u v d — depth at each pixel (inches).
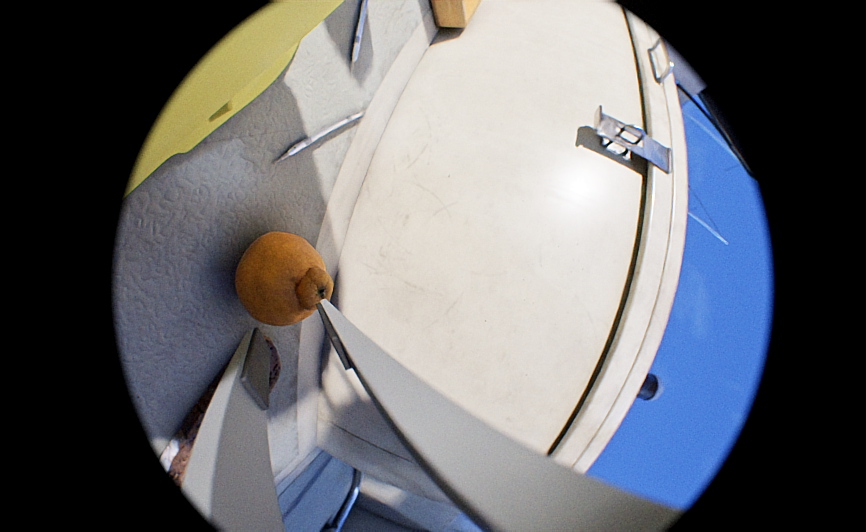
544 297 8.20
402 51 6.76
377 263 9.35
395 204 9.07
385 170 9.07
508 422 8.70
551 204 7.92
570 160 7.59
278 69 2.83
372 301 9.50
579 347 8.00
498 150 8.14
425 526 21.48
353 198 9.02
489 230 8.44
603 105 6.91
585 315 7.90
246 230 4.46
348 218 9.23
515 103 7.80
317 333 9.40
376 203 9.22
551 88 7.36
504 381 8.65
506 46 7.48
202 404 3.33
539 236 8.10
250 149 3.59
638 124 6.59
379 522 21.70
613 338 7.68
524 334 8.41
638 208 7.10
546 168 7.83
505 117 7.95
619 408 7.04
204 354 3.68
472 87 8.08
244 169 3.70
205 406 3.33
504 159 8.13
